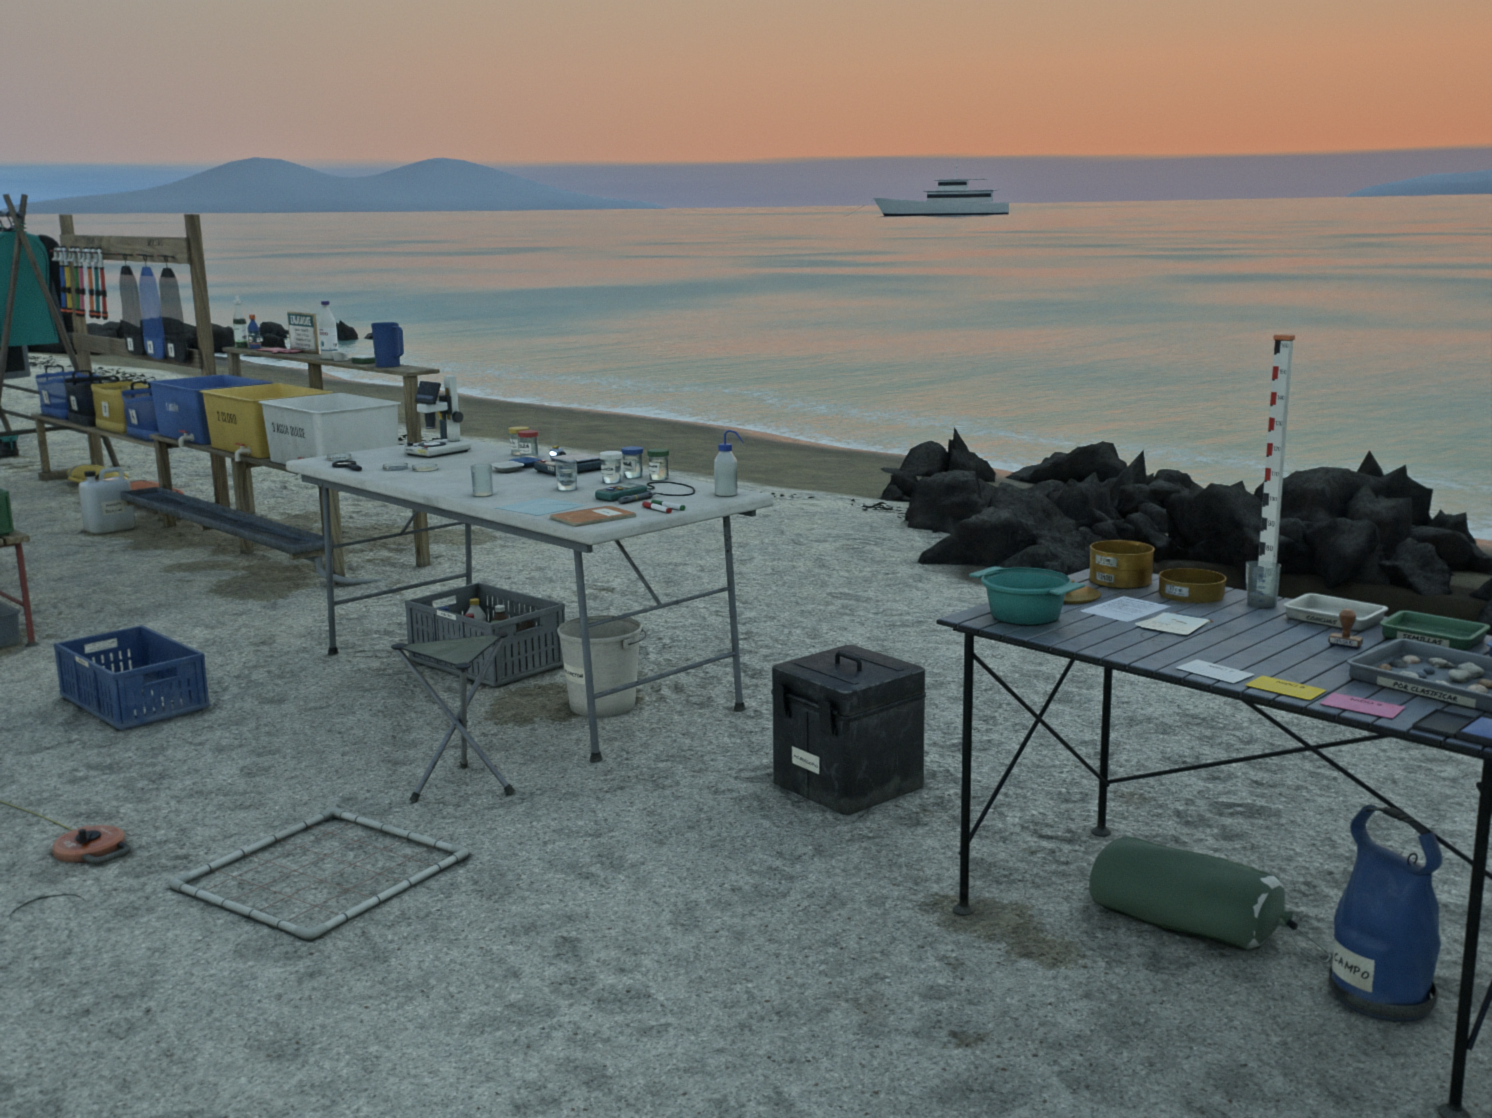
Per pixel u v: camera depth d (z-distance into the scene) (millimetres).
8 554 7115
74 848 3737
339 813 3953
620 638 4655
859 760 3923
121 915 3449
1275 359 5567
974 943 3254
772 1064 2808
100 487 7488
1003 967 3152
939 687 4974
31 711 4870
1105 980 3096
